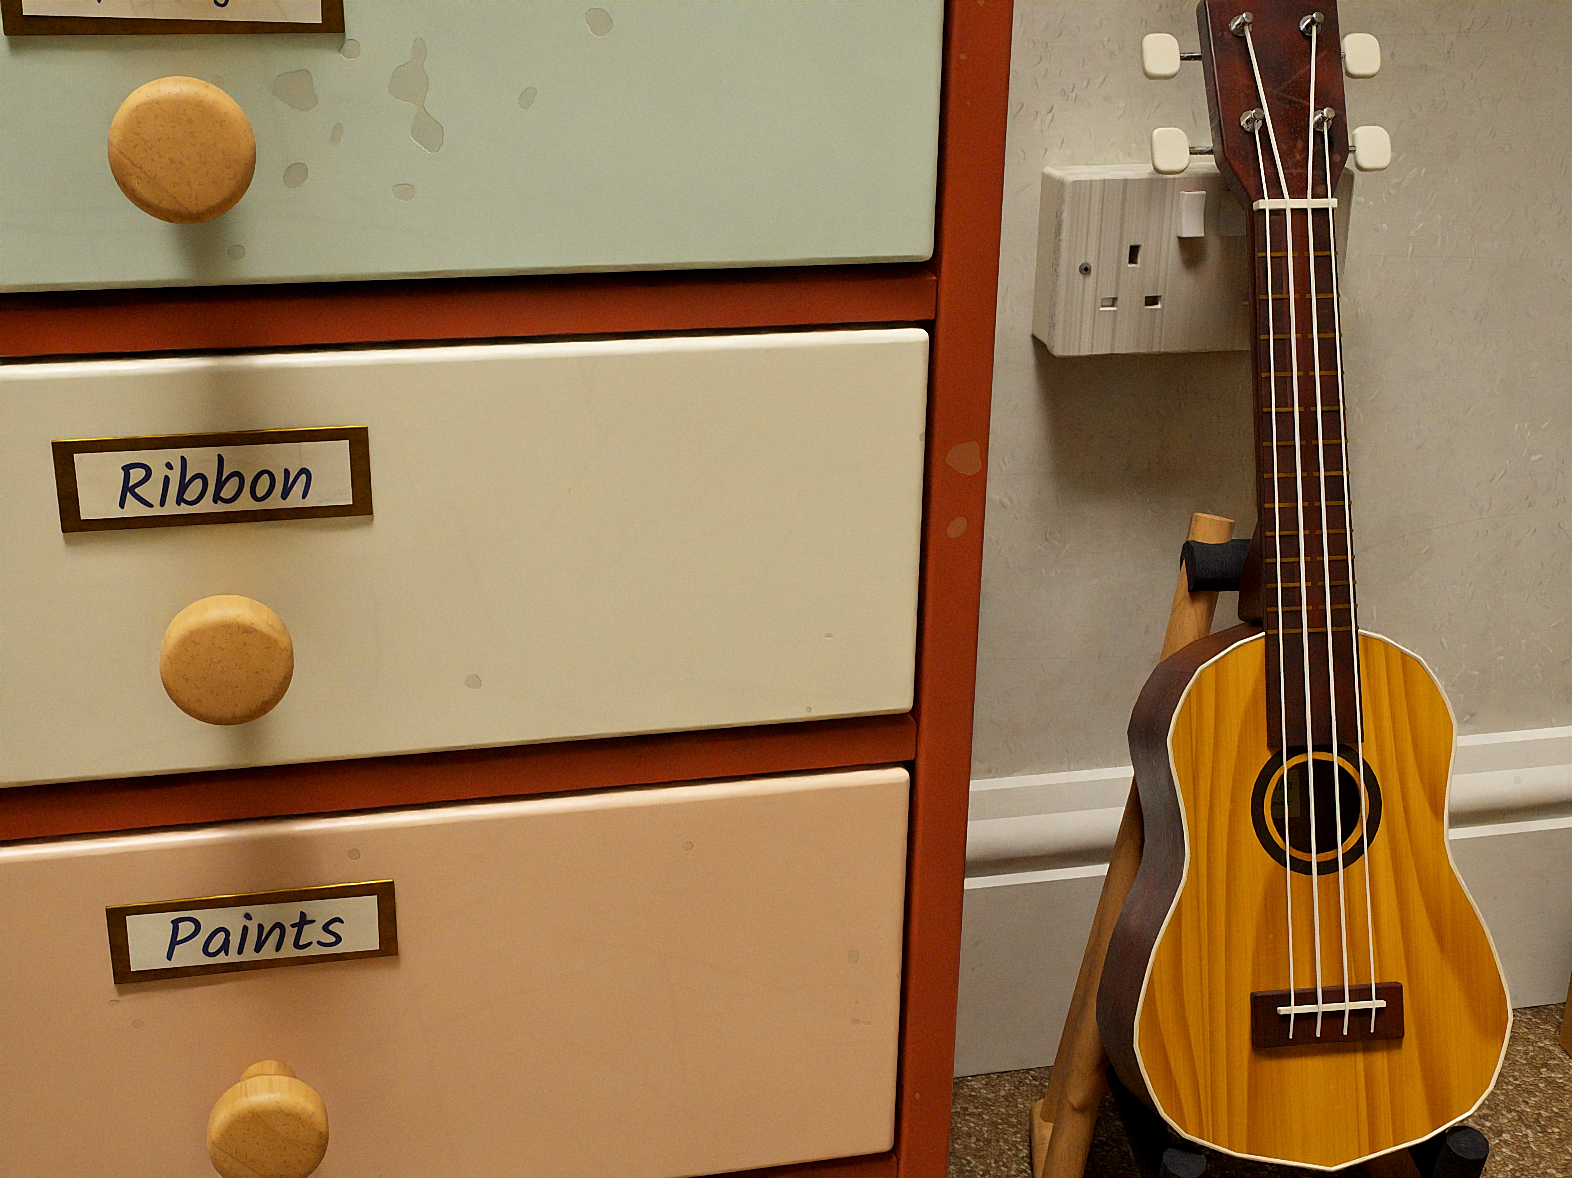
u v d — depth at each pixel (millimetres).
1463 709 1145
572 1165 616
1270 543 893
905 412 554
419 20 490
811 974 611
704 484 548
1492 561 1114
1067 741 1094
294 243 502
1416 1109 904
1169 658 946
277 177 495
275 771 557
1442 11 994
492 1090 601
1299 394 894
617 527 547
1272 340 889
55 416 503
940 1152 646
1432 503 1092
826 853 598
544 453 535
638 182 515
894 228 535
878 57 518
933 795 599
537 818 572
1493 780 1146
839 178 527
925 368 551
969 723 593
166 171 460
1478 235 1042
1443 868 907
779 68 513
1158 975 888
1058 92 965
